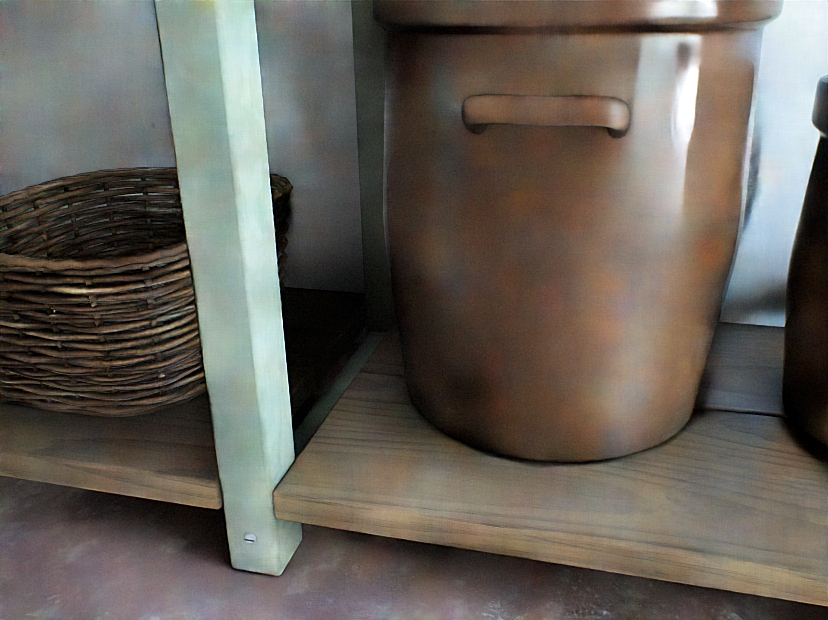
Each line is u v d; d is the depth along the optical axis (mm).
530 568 498
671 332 450
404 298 499
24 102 819
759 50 431
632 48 378
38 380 543
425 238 454
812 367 488
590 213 406
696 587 480
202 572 499
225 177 393
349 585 486
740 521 431
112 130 805
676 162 404
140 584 490
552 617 458
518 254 421
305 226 791
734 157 430
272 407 458
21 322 513
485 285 437
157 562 509
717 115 408
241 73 386
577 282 420
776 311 703
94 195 730
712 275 449
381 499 455
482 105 372
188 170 397
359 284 800
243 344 430
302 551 517
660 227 414
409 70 435
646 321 437
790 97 633
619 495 455
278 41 724
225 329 429
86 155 824
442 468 484
